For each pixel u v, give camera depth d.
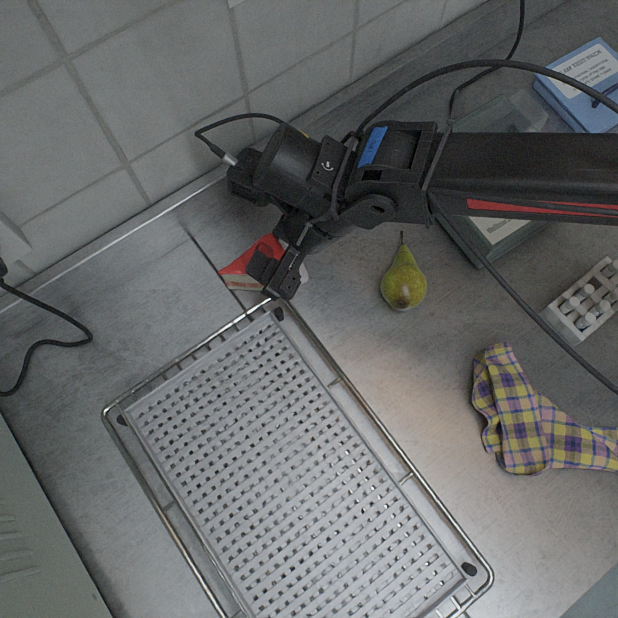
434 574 0.592
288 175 0.484
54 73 0.456
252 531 0.602
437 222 0.767
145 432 0.635
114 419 0.677
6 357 0.702
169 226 0.699
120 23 0.457
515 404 0.670
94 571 0.622
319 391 0.651
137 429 0.625
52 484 0.652
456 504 0.647
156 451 0.629
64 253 0.651
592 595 1.421
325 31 0.626
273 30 0.574
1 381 0.692
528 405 0.673
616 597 1.420
